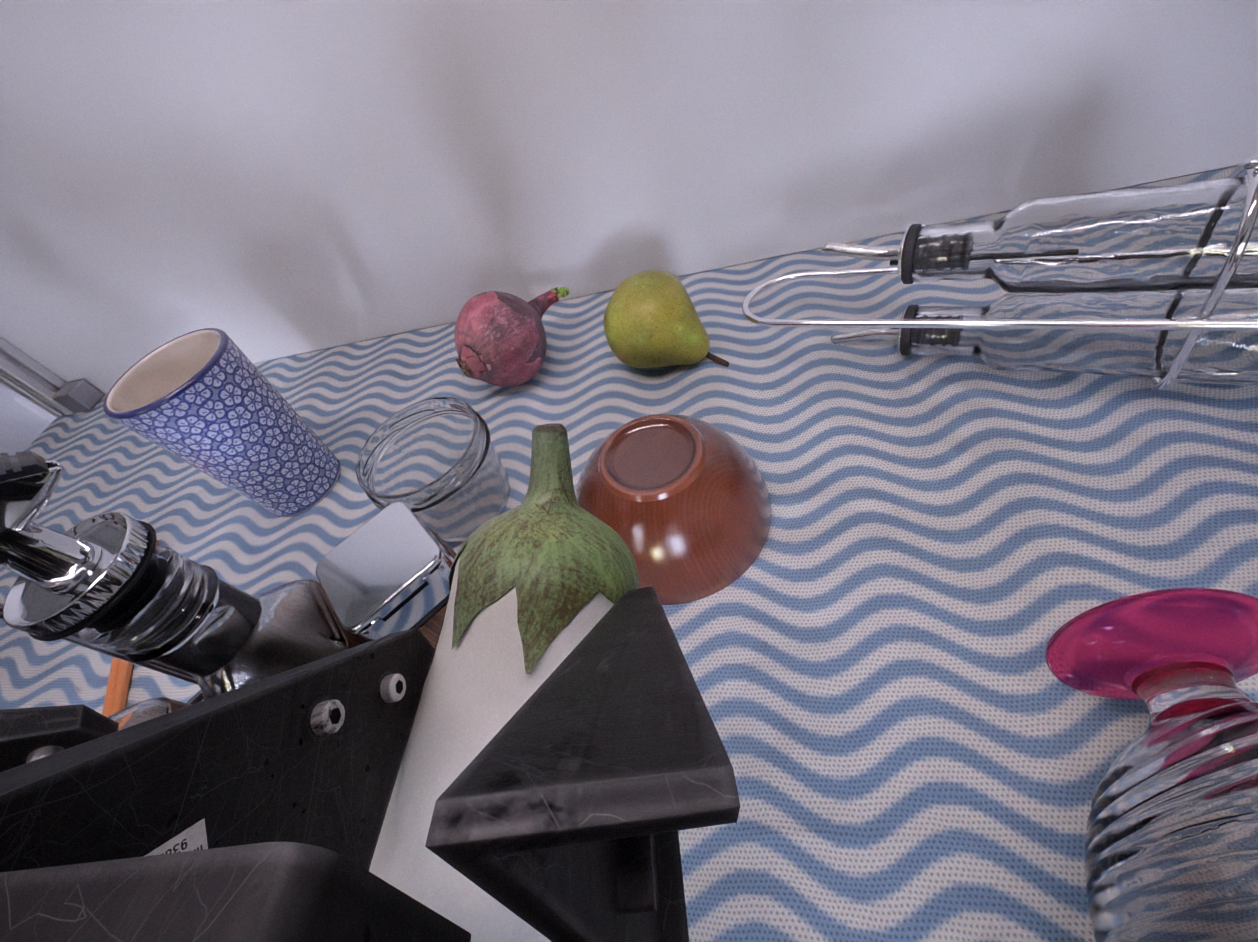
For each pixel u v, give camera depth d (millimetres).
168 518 440
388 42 339
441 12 325
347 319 521
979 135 362
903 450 296
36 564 130
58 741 116
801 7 314
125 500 475
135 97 372
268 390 354
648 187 403
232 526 411
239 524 411
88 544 140
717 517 256
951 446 290
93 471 523
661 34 328
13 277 502
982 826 191
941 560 253
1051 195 390
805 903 191
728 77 344
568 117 368
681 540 254
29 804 55
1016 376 307
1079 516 249
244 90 365
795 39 326
